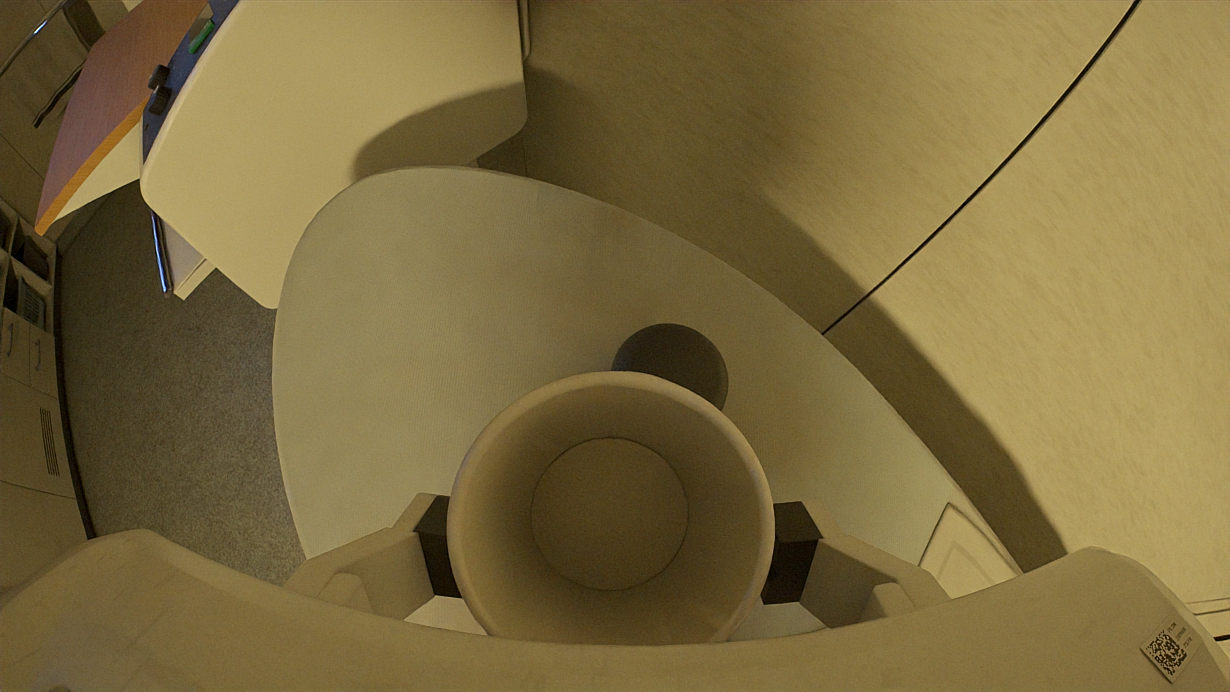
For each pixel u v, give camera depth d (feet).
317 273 0.991
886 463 0.895
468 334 0.955
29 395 2.427
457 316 0.968
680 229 2.017
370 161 1.496
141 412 3.497
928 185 0.939
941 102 0.758
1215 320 0.327
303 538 0.776
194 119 0.812
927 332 1.243
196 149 0.881
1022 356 0.952
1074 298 0.715
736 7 0.999
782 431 0.914
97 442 3.253
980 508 1.431
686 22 1.163
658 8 1.191
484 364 0.934
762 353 0.974
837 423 0.924
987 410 1.174
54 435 2.712
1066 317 0.761
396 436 0.868
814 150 1.174
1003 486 1.256
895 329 1.360
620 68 1.538
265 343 3.932
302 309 0.955
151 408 3.534
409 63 1.287
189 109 0.777
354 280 0.988
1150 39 0.229
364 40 1.085
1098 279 0.627
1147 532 0.644
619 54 1.482
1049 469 1.015
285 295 0.966
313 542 0.771
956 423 1.337
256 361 3.857
